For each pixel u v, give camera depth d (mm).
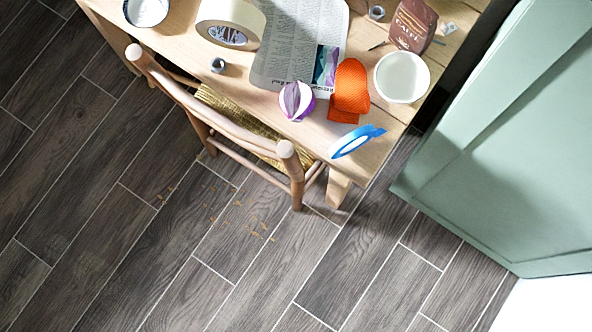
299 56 1173
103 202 1881
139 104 1952
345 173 1125
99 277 1830
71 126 1937
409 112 1148
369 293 1819
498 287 1822
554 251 1381
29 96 1960
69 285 1825
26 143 1925
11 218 1871
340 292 1820
